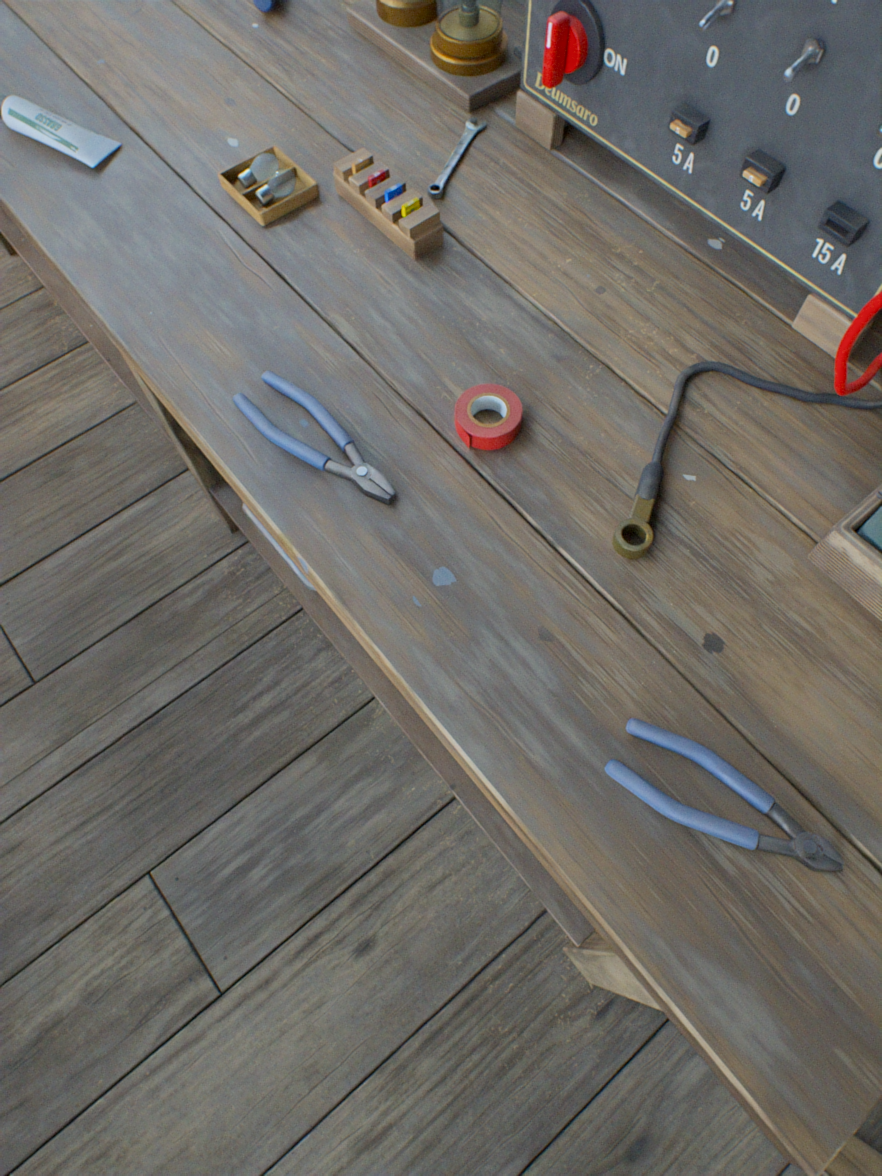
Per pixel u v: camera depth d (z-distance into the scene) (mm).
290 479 642
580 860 505
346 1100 1169
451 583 596
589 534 613
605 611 584
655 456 630
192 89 880
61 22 945
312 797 1370
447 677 563
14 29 940
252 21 938
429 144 829
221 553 1592
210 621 1524
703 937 484
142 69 899
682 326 708
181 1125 1159
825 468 637
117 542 1608
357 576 601
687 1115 1152
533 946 1257
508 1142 1142
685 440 652
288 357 701
